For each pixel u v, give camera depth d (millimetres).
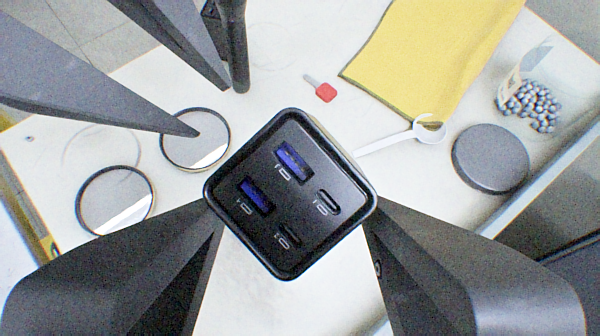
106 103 119
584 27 605
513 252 86
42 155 469
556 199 844
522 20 593
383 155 492
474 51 538
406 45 558
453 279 76
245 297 418
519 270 78
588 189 765
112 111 121
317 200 118
